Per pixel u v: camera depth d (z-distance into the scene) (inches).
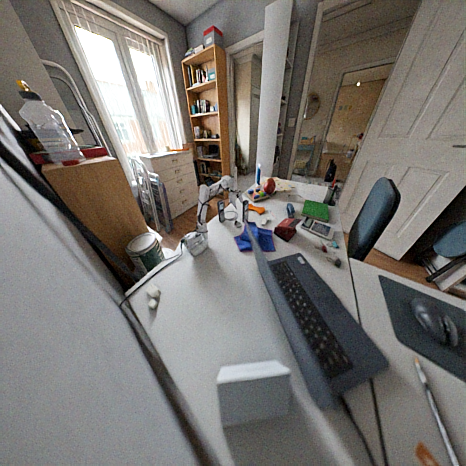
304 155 149.86
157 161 70.22
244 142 154.41
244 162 160.82
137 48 71.87
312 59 55.55
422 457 8.33
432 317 13.05
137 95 76.41
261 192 40.00
